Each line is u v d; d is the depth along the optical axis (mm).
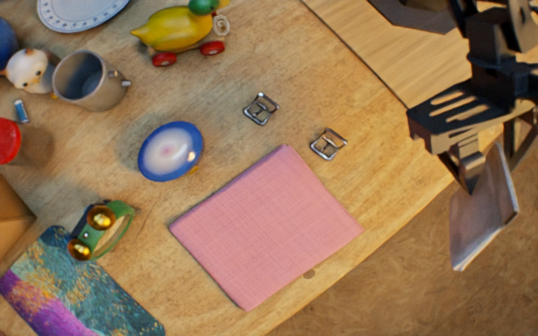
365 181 562
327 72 570
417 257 1427
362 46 563
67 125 566
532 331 1407
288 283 548
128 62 571
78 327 546
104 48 573
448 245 1429
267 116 567
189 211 555
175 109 567
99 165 563
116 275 555
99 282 550
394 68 561
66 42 574
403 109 568
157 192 561
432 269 1424
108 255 556
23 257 551
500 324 1410
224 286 541
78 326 546
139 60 571
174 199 561
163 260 556
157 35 492
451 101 284
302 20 574
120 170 563
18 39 575
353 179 562
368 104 568
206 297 554
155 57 538
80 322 546
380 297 1419
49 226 558
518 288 1418
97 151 564
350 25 565
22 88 499
